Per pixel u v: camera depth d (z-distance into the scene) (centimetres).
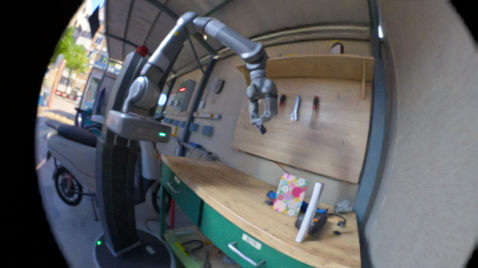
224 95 161.0
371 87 80.6
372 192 71.9
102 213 31.9
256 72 46.4
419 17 13.0
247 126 127.3
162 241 67.3
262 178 115.4
